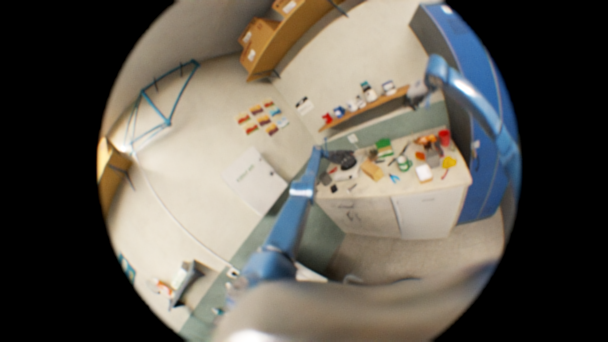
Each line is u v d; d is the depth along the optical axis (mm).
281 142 1209
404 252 904
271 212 1011
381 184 814
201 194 671
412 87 332
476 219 393
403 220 814
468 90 103
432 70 160
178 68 453
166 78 433
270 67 1016
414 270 673
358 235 1481
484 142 214
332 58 806
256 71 919
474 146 278
